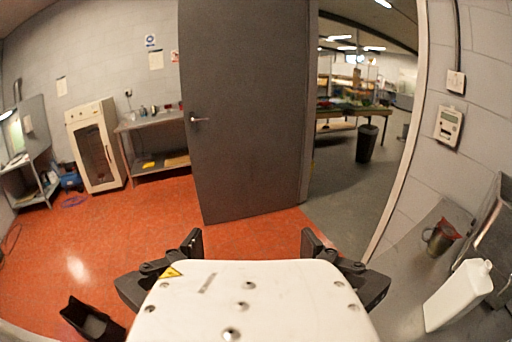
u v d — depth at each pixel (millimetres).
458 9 327
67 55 1549
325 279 83
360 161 2991
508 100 279
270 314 59
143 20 1925
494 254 208
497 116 353
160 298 64
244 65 1300
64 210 1767
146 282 98
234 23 1133
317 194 2273
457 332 178
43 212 1623
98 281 1076
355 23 4680
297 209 2043
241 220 1901
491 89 347
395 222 973
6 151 1200
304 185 2062
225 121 1444
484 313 166
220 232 1750
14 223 1191
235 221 1887
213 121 1414
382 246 1079
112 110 2128
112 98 2128
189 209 2031
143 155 2688
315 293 72
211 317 56
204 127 1411
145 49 2149
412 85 8046
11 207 1209
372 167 2861
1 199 984
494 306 148
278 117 1570
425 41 561
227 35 1161
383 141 3671
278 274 89
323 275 87
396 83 9025
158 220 1846
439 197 694
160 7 1935
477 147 477
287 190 1941
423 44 577
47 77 1481
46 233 1324
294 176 1892
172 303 62
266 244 1629
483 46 306
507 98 281
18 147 1380
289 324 54
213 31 1118
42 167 1918
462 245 411
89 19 1482
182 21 1013
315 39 1408
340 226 1786
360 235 1657
